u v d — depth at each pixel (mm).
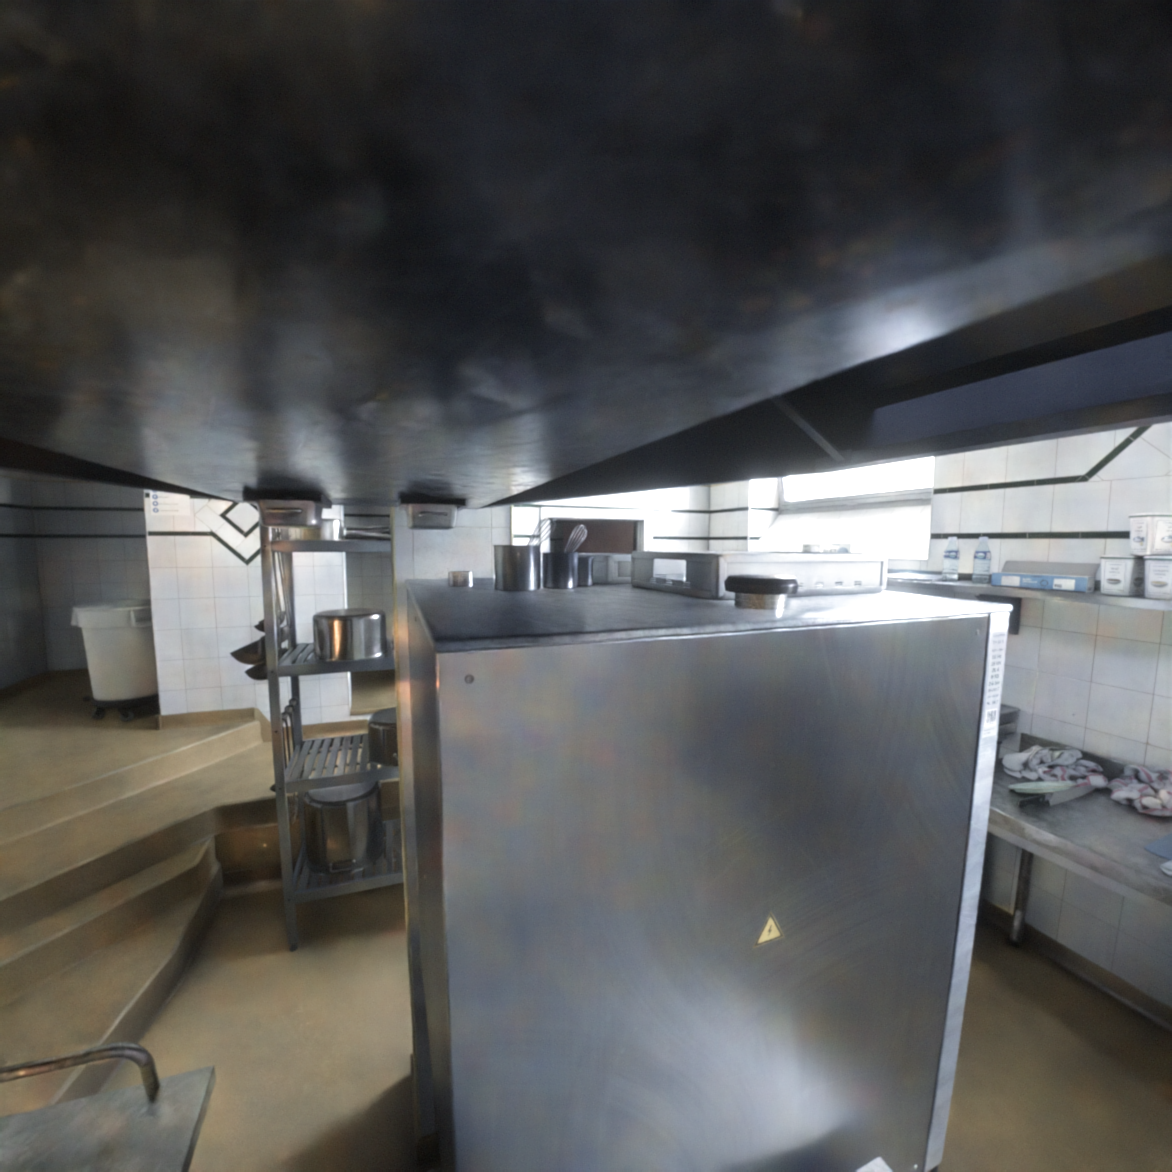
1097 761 2016
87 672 4379
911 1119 828
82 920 1966
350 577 5424
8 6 69
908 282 152
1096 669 2046
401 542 1278
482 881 505
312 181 110
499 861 509
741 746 608
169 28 74
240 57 80
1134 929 1929
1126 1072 1673
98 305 165
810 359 219
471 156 104
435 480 646
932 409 1285
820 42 78
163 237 129
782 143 99
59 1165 711
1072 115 89
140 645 3327
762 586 680
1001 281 150
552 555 991
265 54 80
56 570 4236
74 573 4285
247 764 3093
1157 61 77
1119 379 937
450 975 502
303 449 427
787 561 849
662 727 564
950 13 72
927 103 89
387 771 2331
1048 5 70
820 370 234
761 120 94
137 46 77
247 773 2971
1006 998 1999
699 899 608
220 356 214
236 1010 1939
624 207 120
